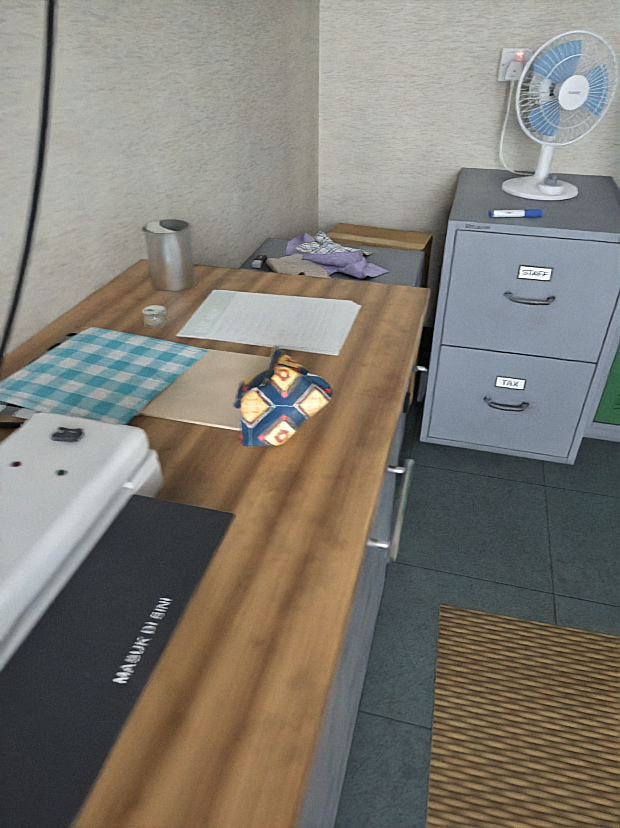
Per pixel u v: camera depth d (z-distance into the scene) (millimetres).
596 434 1924
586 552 1536
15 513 421
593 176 1889
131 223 997
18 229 749
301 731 367
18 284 464
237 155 1389
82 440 490
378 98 1941
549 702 1204
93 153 872
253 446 601
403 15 1799
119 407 647
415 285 1435
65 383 687
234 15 1263
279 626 429
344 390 687
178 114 1095
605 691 1223
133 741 362
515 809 1045
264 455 589
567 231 1456
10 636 378
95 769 313
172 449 596
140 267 998
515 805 1050
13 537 402
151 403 658
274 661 406
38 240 787
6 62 692
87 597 403
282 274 975
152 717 374
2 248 728
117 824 326
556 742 1139
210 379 700
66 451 478
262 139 1531
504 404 1767
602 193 1724
